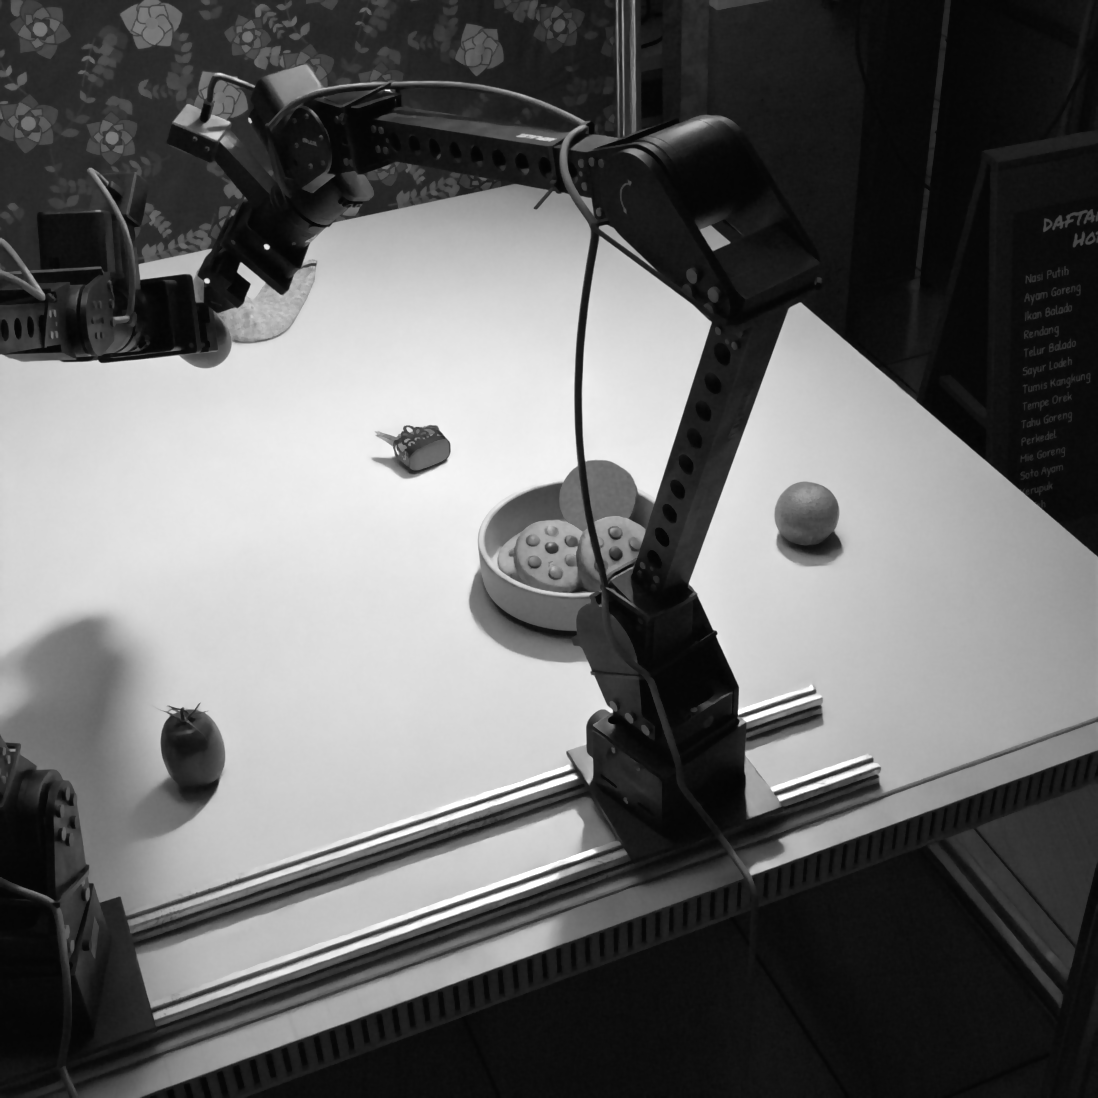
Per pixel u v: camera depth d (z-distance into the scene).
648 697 1.303
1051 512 2.579
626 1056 2.071
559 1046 2.087
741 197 1.039
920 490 1.737
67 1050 1.136
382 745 1.455
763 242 1.028
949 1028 2.085
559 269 2.176
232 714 1.496
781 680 1.504
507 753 1.441
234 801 1.407
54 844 1.130
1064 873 2.283
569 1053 2.078
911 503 1.719
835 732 1.446
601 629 1.277
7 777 1.109
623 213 1.035
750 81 2.488
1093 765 1.433
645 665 1.263
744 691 1.494
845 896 2.265
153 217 2.209
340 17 2.157
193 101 2.142
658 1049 2.077
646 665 1.273
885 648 1.534
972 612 1.571
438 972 1.255
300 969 1.234
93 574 1.675
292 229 1.408
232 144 1.397
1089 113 2.982
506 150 1.150
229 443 1.864
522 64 2.298
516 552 1.588
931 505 1.714
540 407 1.900
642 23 2.620
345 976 1.252
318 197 1.385
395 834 1.341
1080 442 2.543
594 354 1.993
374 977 1.253
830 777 1.378
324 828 1.377
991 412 2.472
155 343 1.442
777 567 1.640
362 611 1.609
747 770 1.376
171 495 1.785
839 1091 2.018
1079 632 1.542
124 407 1.937
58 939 1.115
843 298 2.801
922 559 1.641
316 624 1.596
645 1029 2.102
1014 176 2.322
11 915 1.181
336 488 1.783
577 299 2.107
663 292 2.113
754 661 1.527
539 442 1.841
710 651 1.308
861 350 3.454
